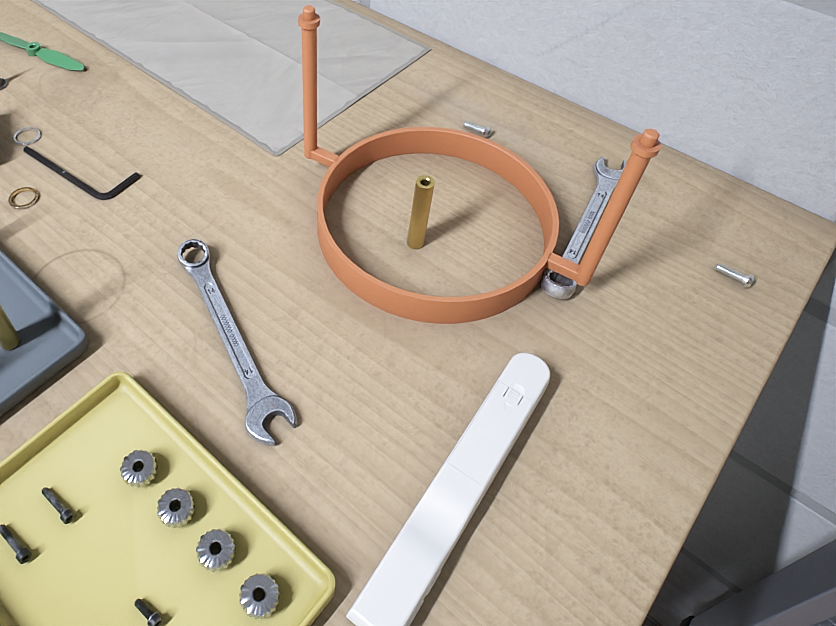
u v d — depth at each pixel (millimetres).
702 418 385
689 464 367
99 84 593
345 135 548
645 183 512
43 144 540
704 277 453
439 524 333
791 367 583
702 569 834
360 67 608
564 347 416
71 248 468
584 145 541
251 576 317
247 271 455
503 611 320
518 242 473
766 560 744
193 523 343
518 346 416
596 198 494
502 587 327
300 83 593
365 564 333
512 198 501
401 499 354
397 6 656
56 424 368
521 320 429
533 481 361
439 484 343
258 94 582
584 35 540
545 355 412
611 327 426
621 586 327
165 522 333
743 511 725
